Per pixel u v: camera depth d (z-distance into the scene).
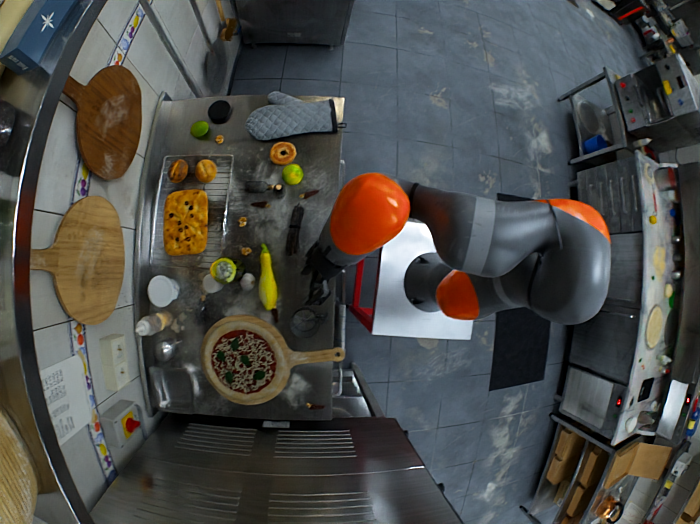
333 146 1.029
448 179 2.023
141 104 0.680
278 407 1.044
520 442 2.279
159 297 0.879
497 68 2.063
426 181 1.996
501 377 2.180
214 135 0.952
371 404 1.329
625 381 1.500
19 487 0.119
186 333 0.974
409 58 1.930
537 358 2.236
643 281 1.400
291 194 1.015
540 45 2.149
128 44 0.531
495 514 2.318
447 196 0.505
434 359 2.071
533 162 2.148
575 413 1.952
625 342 1.555
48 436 0.189
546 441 2.347
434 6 1.940
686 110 0.914
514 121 2.104
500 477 2.274
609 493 1.513
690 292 1.242
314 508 0.623
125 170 0.683
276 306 1.027
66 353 0.492
